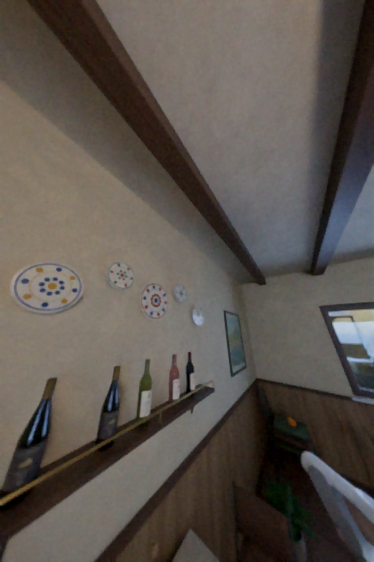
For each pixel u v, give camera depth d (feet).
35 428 1.429
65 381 1.904
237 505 3.068
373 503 3.141
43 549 1.465
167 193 3.893
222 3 1.625
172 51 1.909
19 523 1.132
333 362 6.823
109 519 1.914
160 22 1.730
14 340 1.648
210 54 1.926
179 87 2.191
